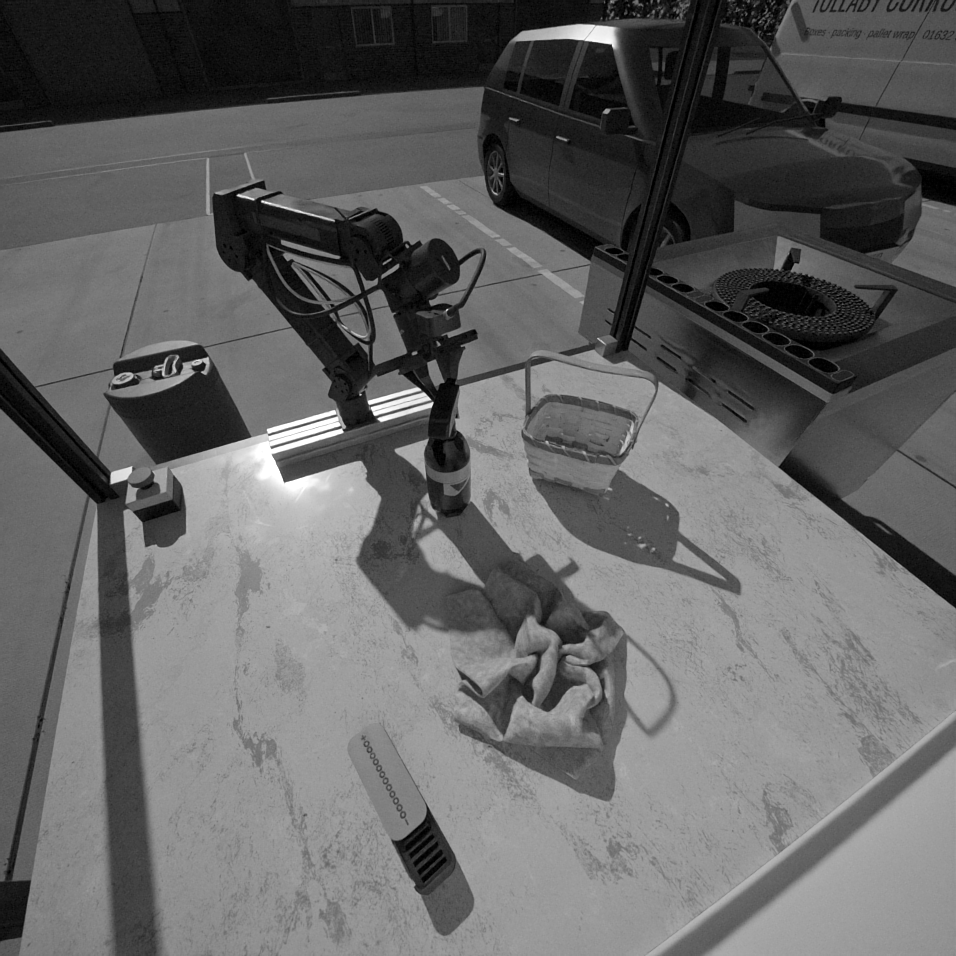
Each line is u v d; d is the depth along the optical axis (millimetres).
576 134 3175
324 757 507
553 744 483
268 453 867
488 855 442
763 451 1018
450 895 421
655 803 469
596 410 792
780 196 2243
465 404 962
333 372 768
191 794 481
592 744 476
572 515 748
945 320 1078
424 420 910
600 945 394
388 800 450
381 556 699
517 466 830
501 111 4003
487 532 727
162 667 580
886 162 2575
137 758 505
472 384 1013
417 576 673
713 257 1412
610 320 1360
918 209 2564
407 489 795
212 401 1475
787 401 925
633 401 960
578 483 741
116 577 677
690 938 370
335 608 638
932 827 312
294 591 658
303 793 482
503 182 4356
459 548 707
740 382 1015
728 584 651
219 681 567
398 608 637
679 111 730
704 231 2420
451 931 403
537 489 790
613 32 2835
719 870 429
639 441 872
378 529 735
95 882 428
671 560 683
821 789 472
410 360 605
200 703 548
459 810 470
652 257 928
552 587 616
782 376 918
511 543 711
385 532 731
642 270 942
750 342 960
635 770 492
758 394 983
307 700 551
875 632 593
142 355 1468
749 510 747
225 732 525
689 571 669
